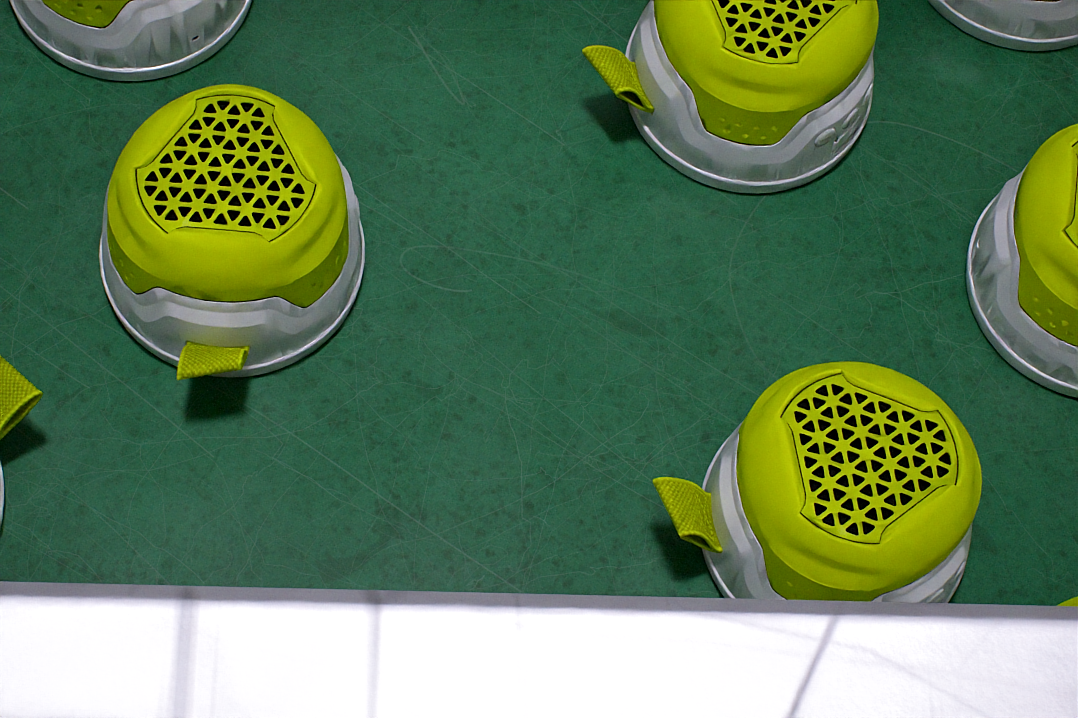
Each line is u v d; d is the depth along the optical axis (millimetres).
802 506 715
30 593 106
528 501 774
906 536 714
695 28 787
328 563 760
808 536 713
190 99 760
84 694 104
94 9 798
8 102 823
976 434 795
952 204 832
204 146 757
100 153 817
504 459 779
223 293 746
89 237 803
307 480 771
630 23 855
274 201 751
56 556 755
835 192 831
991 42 860
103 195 810
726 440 779
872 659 107
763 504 721
